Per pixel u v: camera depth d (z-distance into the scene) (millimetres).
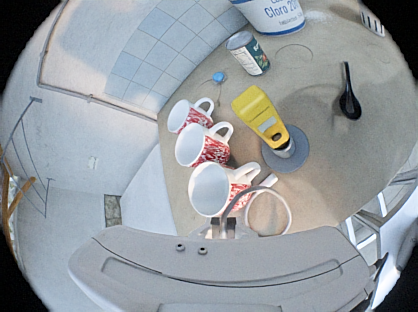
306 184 184
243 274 53
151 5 194
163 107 589
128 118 579
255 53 212
